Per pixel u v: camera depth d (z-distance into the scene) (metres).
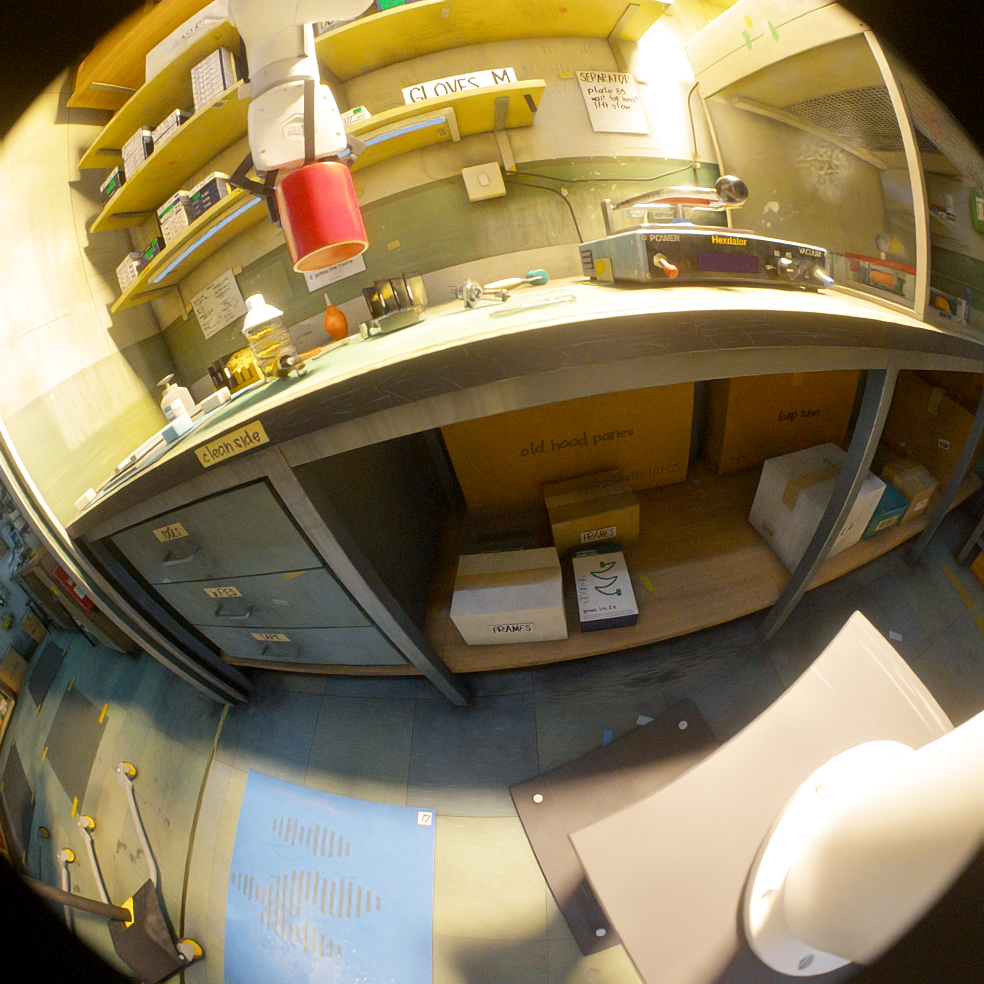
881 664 0.091
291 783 0.583
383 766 0.628
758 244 0.262
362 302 0.742
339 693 0.811
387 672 0.687
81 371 0.414
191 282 0.626
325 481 0.495
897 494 0.508
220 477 0.323
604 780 0.511
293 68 0.102
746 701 0.542
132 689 0.831
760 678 0.568
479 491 0.967
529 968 0.189
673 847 0.078
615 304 0.241
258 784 0.571
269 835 0.449
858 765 0.058
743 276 0.293
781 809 0.069
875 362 0.217
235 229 0.530
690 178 0.510
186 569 0.501
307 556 0.459
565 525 0.766
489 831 0.476
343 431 0.296
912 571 0.512
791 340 0.201
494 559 0.720
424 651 0.562
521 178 0.562
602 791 0.492
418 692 0.786
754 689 0.555
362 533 0.583
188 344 0.745
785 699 0.111
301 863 0.398
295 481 0.326
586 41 0.271
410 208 0.605
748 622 0.690
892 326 0.162
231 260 0.617
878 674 0.088
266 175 0.190
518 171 0.551
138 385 0.629
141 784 0.473
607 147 0.491
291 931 0.224
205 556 0.472
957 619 0.297
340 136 0.196
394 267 0.697
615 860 0.082
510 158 0.524
